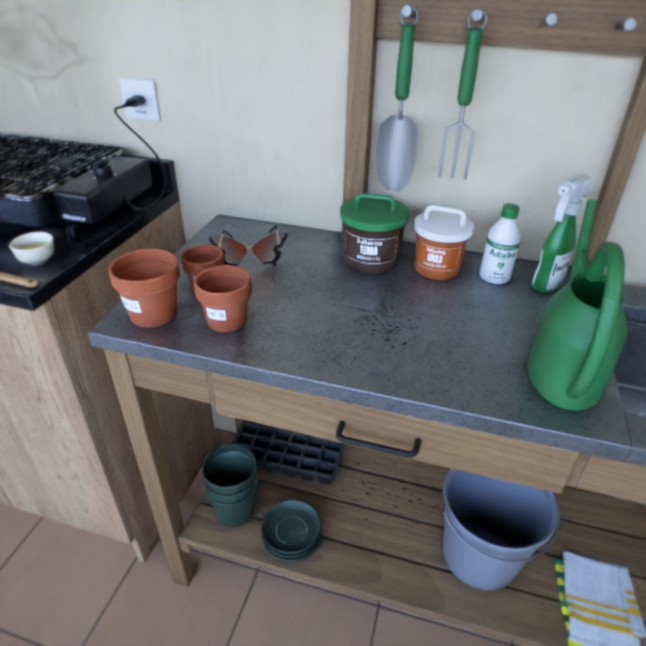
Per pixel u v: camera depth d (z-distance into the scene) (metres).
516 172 1.013
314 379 0.786
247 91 1.072
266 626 1.297
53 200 1.005
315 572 1.188
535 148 0.979
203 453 1.683
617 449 0.696
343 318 0.915
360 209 1.017
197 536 1.254
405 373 0.801
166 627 1.289
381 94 1.002
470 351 0.847
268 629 1.291
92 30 1.090
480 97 0.956
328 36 0.970
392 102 1.005
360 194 1.004
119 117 1.071
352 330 0.887
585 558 1.211
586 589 1.156
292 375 0.792
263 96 1.069
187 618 1.308
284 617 1.316
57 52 1.140
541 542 1.018
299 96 1.048
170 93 1.121
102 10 1.060
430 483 1.392
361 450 1.479
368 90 0.960
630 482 0.753
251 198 1.211
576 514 1.321
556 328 0.714
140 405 0.984
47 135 1.271
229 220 1.228
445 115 0.991
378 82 0.992
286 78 1.035
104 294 1.054
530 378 0.788
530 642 1.079
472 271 1.056
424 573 1.190
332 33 0.966
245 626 1.296
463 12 0.868
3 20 1.133
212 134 1.148
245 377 0.822
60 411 1.075
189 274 0.934
